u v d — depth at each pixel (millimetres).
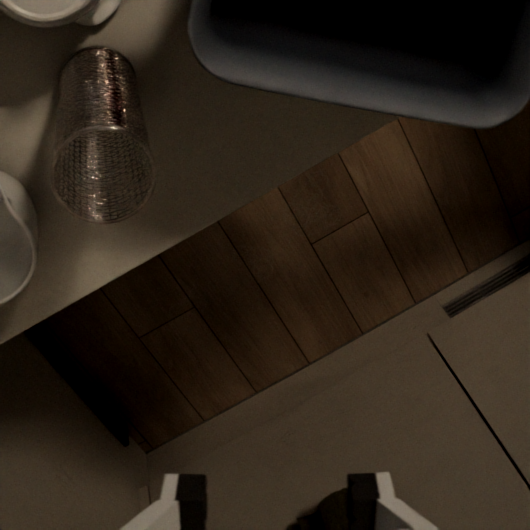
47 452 1219
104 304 1474
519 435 1190
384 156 1476
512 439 1190
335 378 1565
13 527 1000
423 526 245
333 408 1423
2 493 1023
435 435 1267
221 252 1483
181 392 1595
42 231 593
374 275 1581
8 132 556
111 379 1546
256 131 599
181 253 1466
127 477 1473
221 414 1632
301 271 1539
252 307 1548
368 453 1302
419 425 1300
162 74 565
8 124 554
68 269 611
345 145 620
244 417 1594
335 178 1472
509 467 1152
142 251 619
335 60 469
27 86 546
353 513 263
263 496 1329
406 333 1575
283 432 1432
